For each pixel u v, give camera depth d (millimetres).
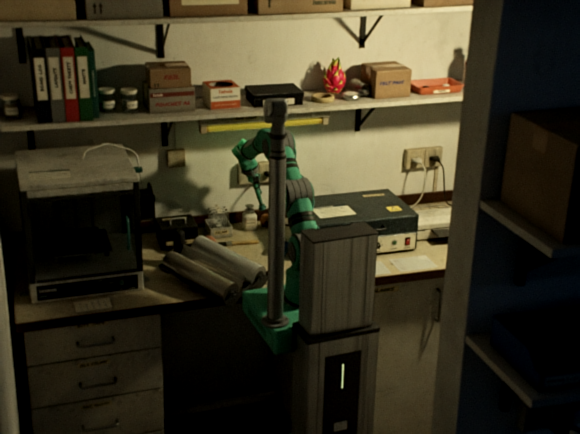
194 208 3744
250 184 3779
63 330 3114
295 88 3521
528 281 2130
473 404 2223
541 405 1900
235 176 3744
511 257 2089
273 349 2872
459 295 2137
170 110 3358
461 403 2210
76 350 3157
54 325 3042
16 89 3355
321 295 2754
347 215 3497
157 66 3335
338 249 2713
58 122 3206
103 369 3217
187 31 3460
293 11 3311
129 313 3108
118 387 3263
